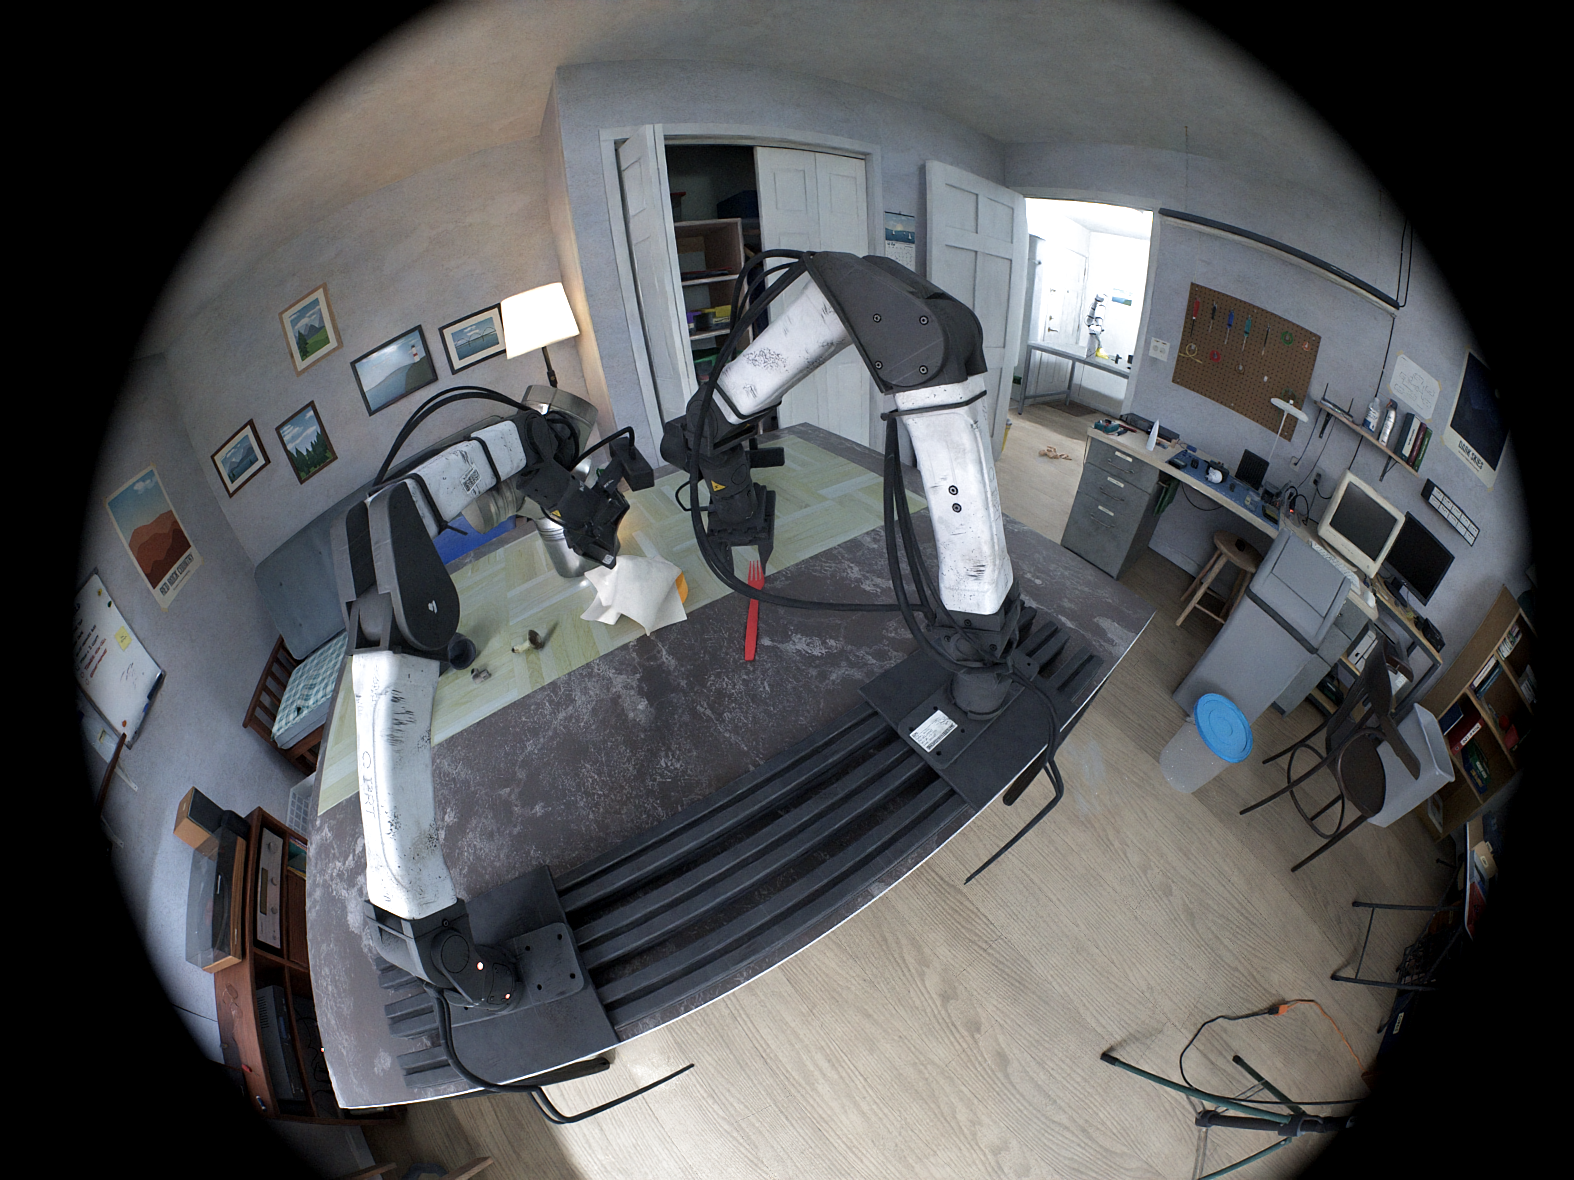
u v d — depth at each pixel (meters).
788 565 0.749
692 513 0.369
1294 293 0.684
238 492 0.812
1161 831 1.050
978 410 0.278
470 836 0.409
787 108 0.912
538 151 0.911
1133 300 3.188
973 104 0.936
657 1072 0.704
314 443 1.070
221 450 0.624
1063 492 2.667
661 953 0.334
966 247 1.664
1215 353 1.227
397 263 0.885
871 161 1.238
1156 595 1.864
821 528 0.829
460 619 0.716
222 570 0.769
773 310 1.619
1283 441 1.153
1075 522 1.973
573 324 1.310
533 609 0.715
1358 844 0.672
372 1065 0.153
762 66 0.711
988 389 2.473
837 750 0.450
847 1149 0.549
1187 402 1.557
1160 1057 0.540
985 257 1.760
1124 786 1.193
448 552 1.290
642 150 0.758
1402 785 0.541
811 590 0.700
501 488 0.544
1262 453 1.294
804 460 1.076
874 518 0.847
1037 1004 0.775
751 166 1.494
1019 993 0.809
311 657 1.215
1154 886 0.929
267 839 0.556
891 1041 0.769
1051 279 3.235
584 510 0.498
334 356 0.930
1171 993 0.673
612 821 0.437
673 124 0.802
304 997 0.423
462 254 1.077
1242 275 0.874
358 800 0.421
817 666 0.587
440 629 0.249
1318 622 0.742
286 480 1.031
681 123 0.812
